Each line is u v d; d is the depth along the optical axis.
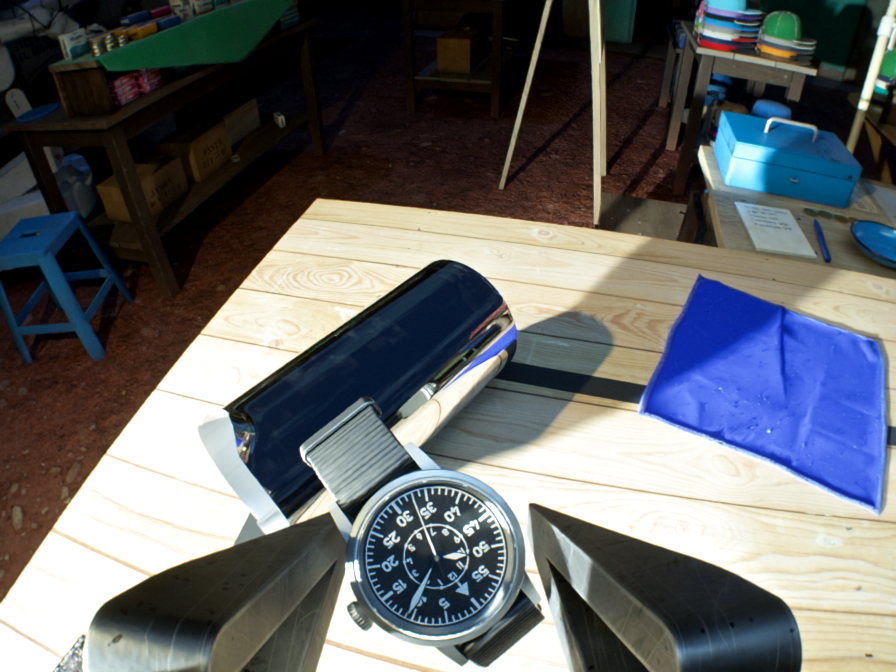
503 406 0.484
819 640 0.307
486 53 3.842
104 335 1.854
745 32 2.011
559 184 2.662
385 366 0.344
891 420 0.448
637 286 0.615
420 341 0.363
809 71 1.969
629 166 2.840
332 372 0.333
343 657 0.322
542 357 0.530
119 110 1.540
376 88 3.973
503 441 0.455
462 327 0.382
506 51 3.893
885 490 0.391
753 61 2.031
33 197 1.970
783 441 0.439
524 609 0.115
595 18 1.725
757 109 1.944
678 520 0.391
